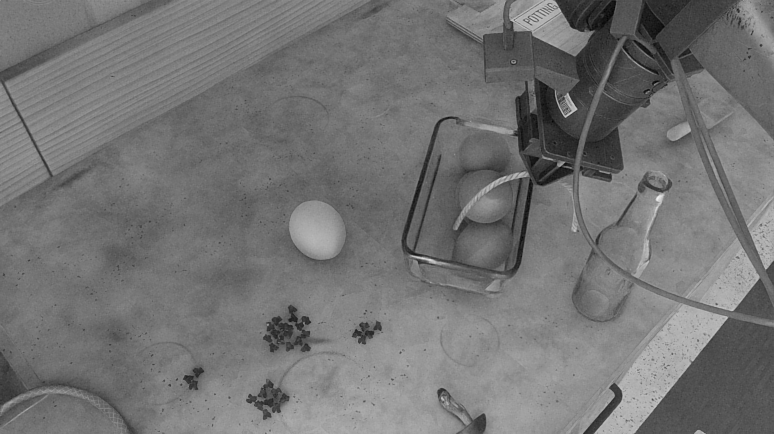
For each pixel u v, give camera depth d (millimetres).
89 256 820
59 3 787
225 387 724
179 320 771
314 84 1018
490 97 1012
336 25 1106
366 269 820
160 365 737
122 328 762
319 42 1078
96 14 830
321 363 744
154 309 778
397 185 902
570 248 848
